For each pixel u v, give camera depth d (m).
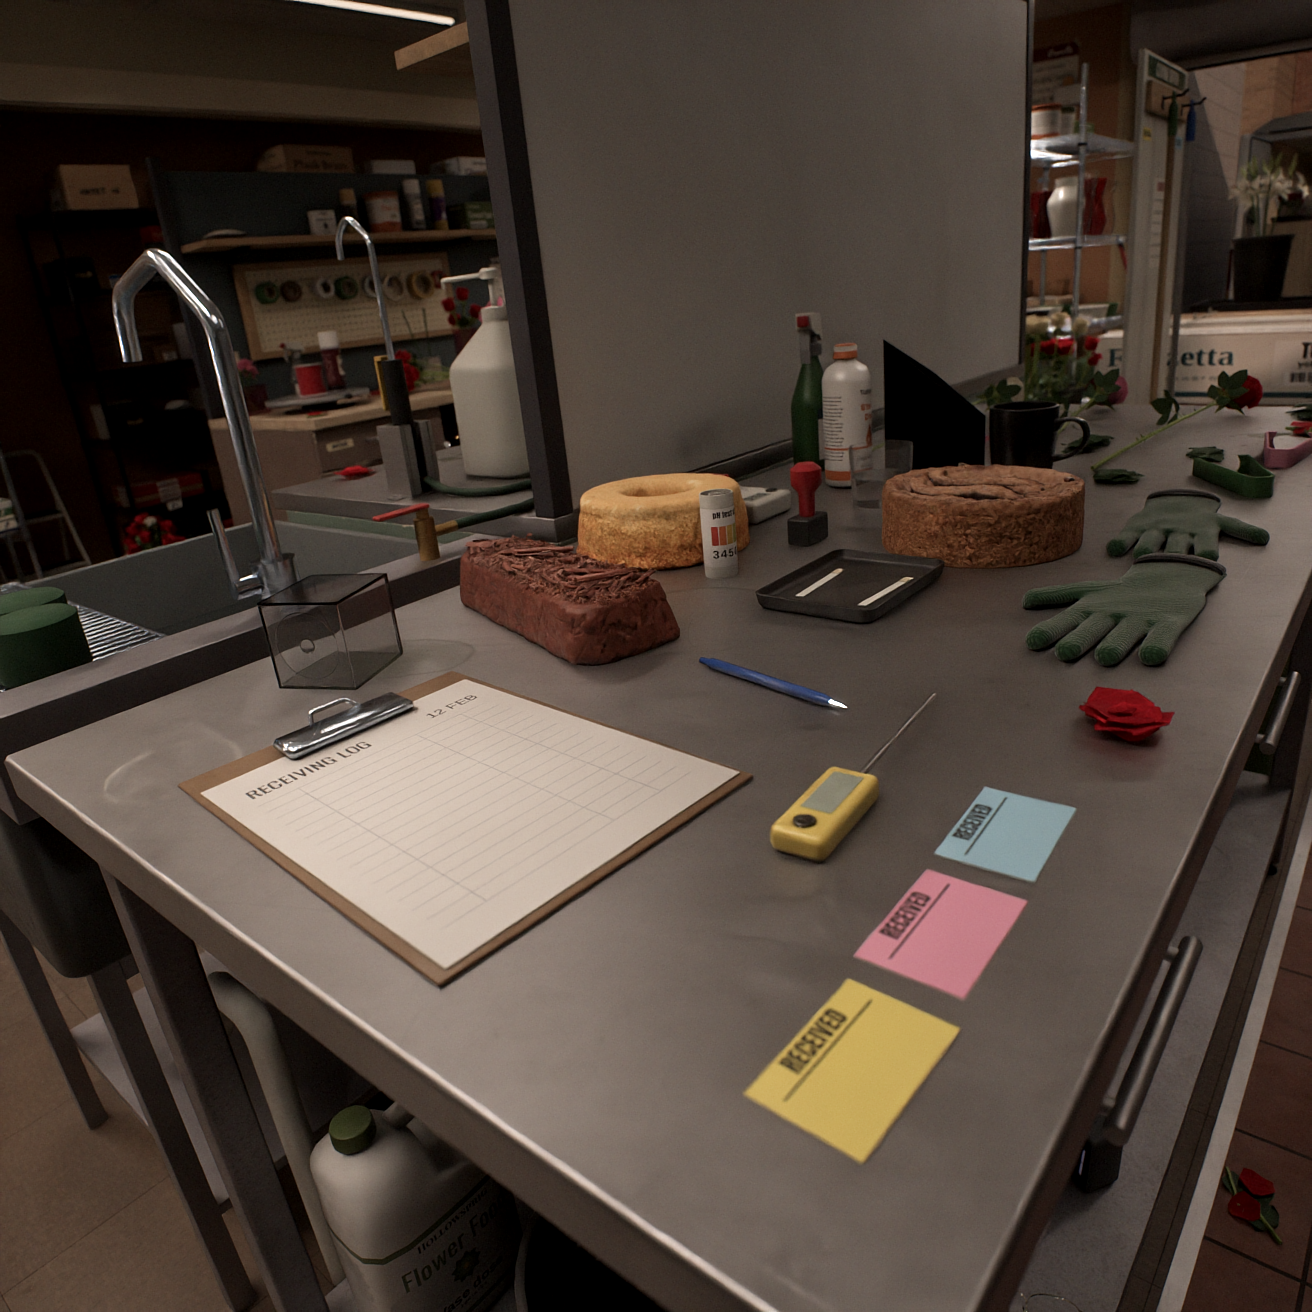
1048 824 0.479
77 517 4.902
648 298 1.254
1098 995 0.366
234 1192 0.848
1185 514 0.945
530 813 0.536
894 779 0.539
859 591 0.849
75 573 1.374
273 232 3.328
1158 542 0.873
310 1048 1.371
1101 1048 0.344
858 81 1.571
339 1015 0.403
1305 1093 1.318
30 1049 1.667
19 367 4.575
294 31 4.745
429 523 1.115
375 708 0.680
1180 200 7.626
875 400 1.797
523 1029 0.381
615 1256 0.311
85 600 1.391
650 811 0.525
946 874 0.450
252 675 0.810
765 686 0.677
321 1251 1.176
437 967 0.418
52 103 3.977
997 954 0.394
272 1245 0.877
